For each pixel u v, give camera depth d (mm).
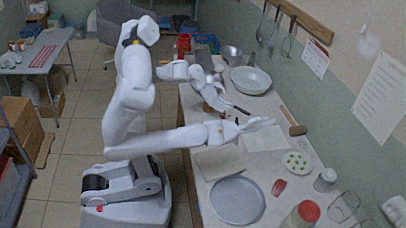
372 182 713
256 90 1410
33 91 2287
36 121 1916
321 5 1063
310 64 1169
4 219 1230
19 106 1723
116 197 1265
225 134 847
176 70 1121
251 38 1937
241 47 2160
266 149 1100
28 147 1707
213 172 970
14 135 1439
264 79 1577
